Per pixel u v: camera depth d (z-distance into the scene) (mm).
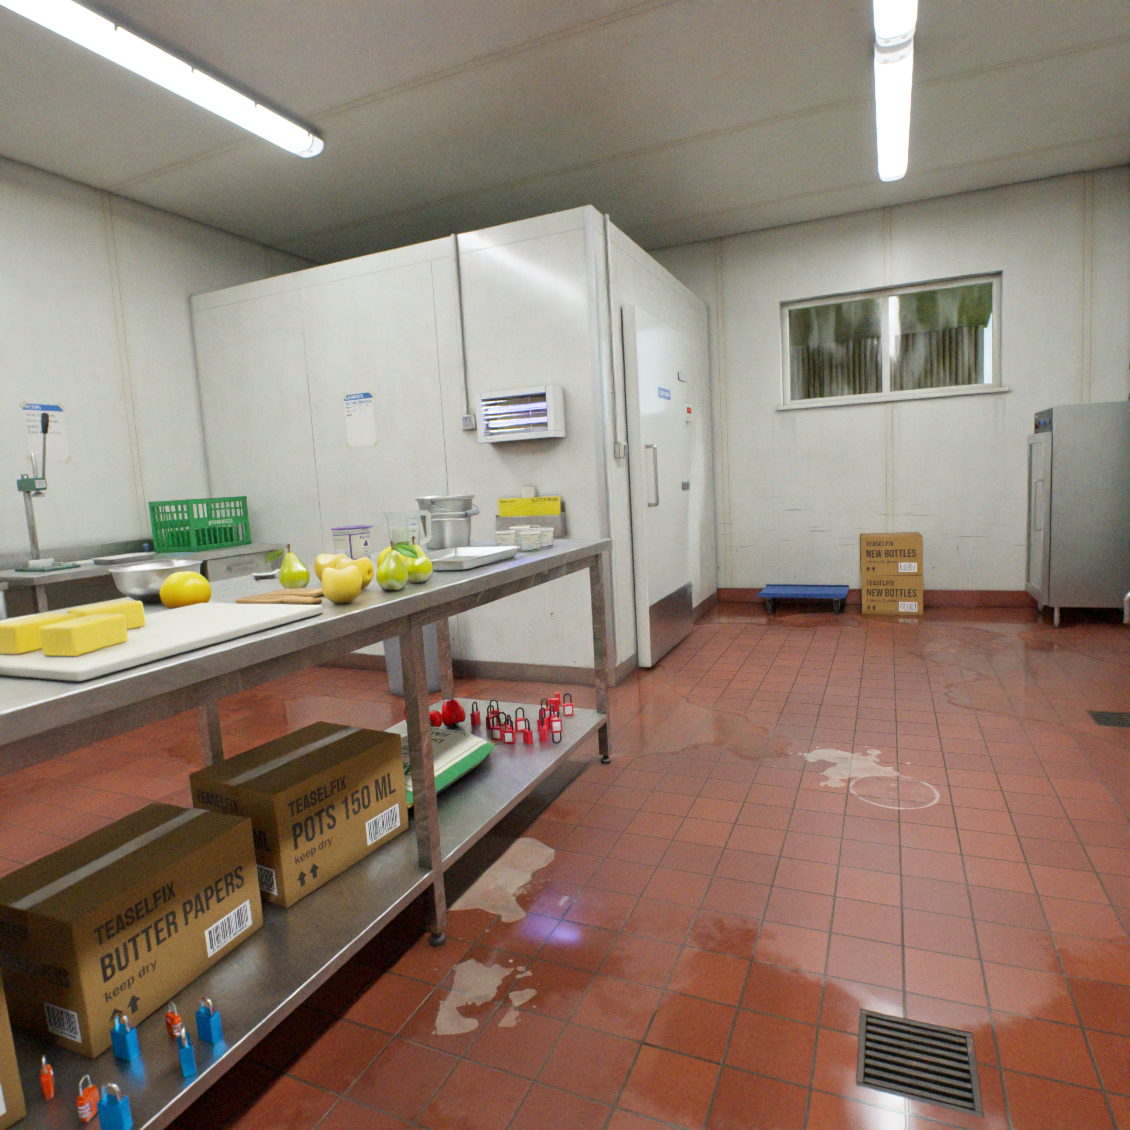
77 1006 1147
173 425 4529
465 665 4118
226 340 4542
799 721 3095
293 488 4474
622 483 3873
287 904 1556
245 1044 1186
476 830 1869
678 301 4935
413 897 1616
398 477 4141
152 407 4397
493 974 1606
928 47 3142
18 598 3702
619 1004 1492
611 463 3720
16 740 844
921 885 1844
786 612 5422
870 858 1987
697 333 5426
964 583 5250
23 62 2858
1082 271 4718
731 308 5664
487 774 2225
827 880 1895
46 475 3830
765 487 5739
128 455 4255
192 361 4654
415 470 4087
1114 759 2515
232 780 1617
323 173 4083
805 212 5169
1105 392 4754
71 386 3950
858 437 5413
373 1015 1498
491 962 1648
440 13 2744
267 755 1764
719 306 5699
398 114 3483
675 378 4539
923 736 2841
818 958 1594
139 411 4319
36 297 3780
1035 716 2978
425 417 4014
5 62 2848
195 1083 1098
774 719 3138
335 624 1342
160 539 4204
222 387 4608
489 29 2862
